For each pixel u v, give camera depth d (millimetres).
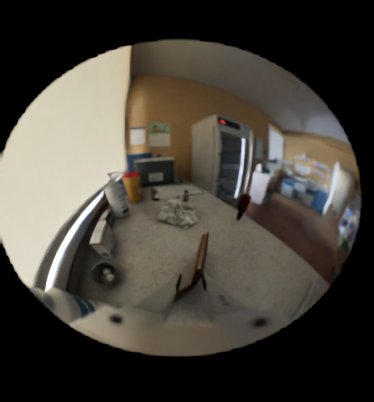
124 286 125
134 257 208
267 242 218
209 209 434
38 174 64
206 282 74
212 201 508
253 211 1806
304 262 87
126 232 296
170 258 213
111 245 219
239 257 195
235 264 178
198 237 281
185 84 785
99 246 165
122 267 173
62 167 140
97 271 131
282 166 2723
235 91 860
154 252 229
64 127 96
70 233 148
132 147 1193
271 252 179
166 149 1357
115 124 549
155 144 1271
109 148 507
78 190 220
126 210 382
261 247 207
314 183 1308
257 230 278
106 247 185
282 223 1286
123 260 194
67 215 155
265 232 260
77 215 192
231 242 249
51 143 77
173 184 811
